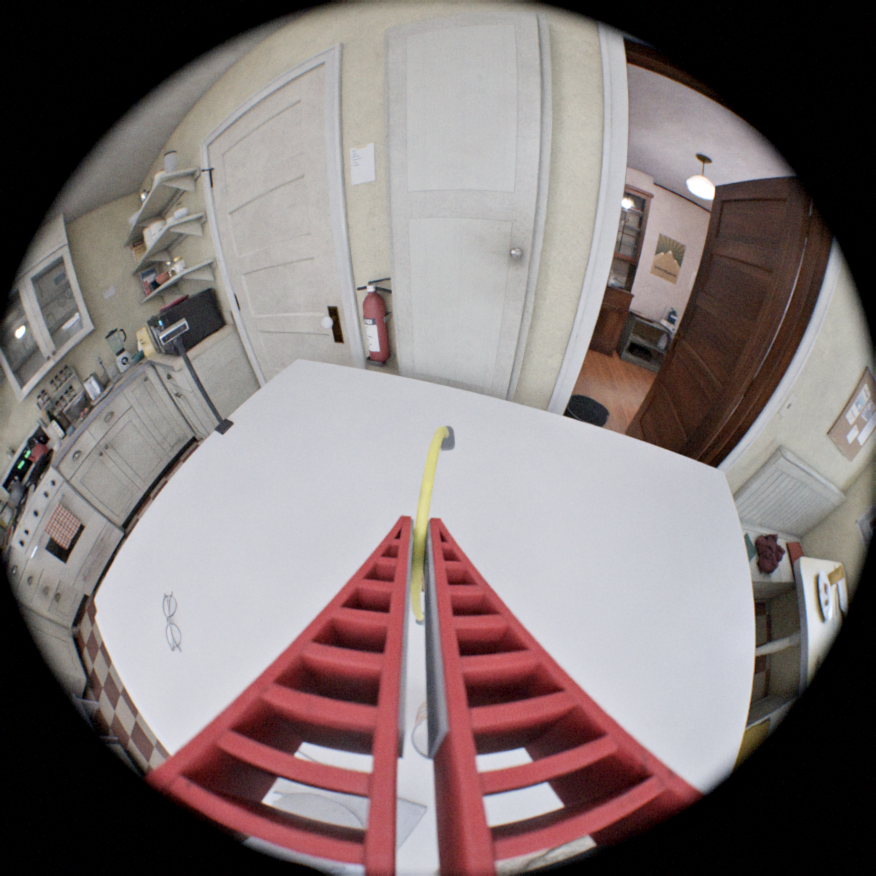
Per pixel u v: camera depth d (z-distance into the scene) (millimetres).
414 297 704
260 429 687
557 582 400
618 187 320
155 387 1202
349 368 908
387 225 627
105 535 770
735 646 174
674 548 404
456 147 352
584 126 234
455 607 51
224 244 797
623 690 225
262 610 348
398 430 679
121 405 930
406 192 476
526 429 682
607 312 2400
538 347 757
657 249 1796
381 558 62
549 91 167
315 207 618
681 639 255
